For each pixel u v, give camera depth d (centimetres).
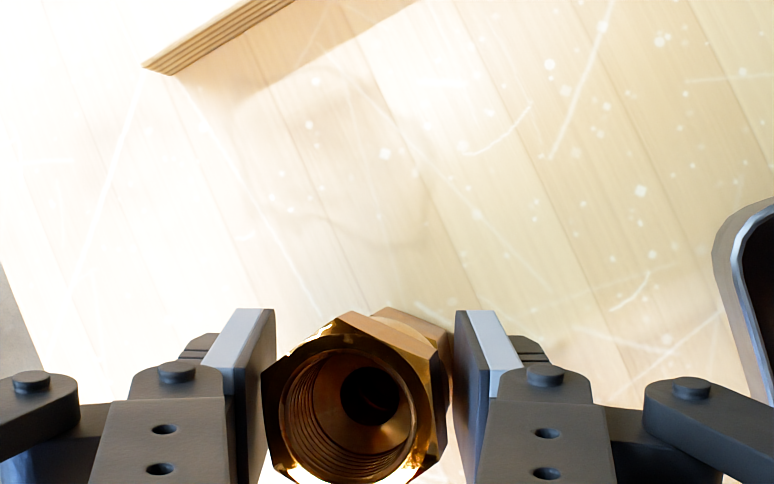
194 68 17.8
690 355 15.8
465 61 16.6
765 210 13.4
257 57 17.5
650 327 15.9
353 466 13.4
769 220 15.1
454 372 15.2
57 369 18.7
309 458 13.0
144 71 18.0
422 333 15.3
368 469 13.1
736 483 15.6
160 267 18.0
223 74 17.6
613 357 16.1
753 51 15.4
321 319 17.3
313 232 17.3
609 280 16.1
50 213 18.6
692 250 15.7
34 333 18.8
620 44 15.9
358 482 12.8
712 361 15.7
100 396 18.4
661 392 10.3
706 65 15.6
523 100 16.4
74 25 18.4
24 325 126.3
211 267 17.8
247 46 17.5
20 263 18.8
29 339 126.2
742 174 15.5
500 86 16.4
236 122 17.6
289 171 17.4
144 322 18.1
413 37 16.8
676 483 9.9
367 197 17.0
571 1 16.1
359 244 17.1
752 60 15.4
